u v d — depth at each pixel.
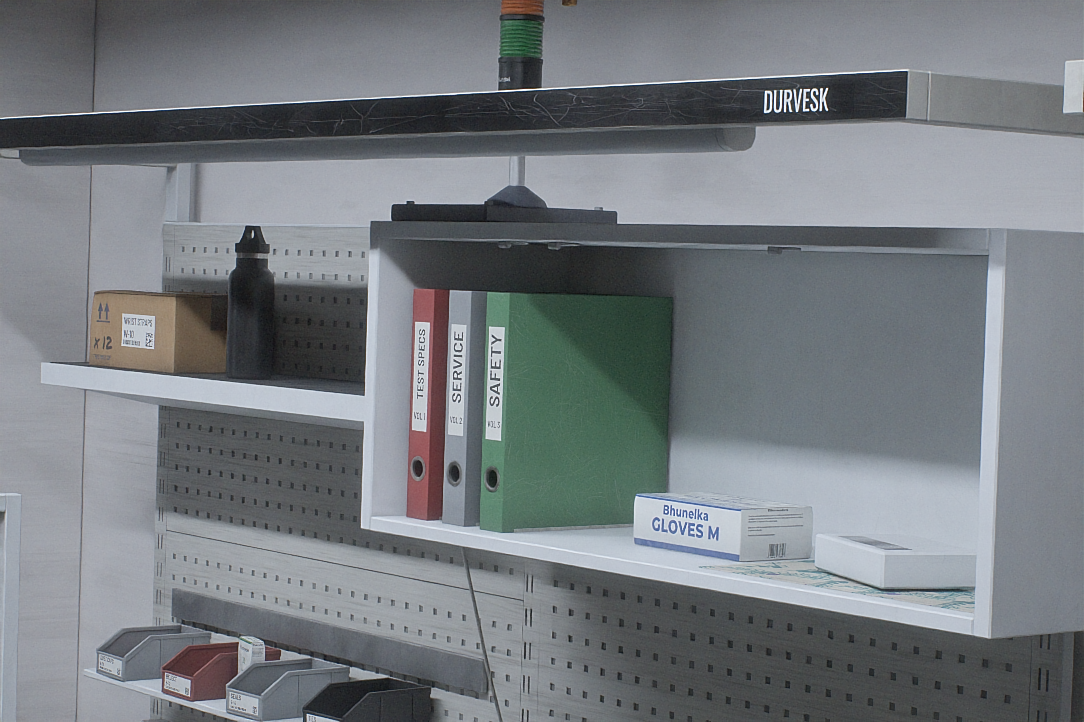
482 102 3.120
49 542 5.043
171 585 4.700
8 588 4.543
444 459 3.576
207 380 4.141
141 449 4.908
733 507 3.233
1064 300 2.788
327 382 4.151
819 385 3.425
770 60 3.562
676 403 3.648
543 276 3.809
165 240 4.722
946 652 3.221
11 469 4.986
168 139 3.702
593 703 3.759
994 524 2.738
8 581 4.543
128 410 4.947
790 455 3.467
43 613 5.042
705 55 3.667
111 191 5.003
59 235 5.025
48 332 5.020
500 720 3.837
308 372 4.350
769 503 3.308
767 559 3.244
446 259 3.700
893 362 3.320
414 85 4.219
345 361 4.264
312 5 4.456
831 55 3.470
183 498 4.668
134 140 3.778
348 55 4.369
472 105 3.136
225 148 3.642
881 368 3.336
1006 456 2.743
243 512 4.508
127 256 4.953
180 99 4.801
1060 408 2.792
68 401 5.054
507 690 3.919
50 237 5.013
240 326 4.154
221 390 4.107
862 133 3.424
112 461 4.995
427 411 3.608
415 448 3.630
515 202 3.572
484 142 3.171
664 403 3.638
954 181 3.296
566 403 3.531
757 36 3.583
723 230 3.069
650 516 3.358
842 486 3.390
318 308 4.327
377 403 3.639
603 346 3.566
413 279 3.667
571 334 3.530
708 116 2.803
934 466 3.263
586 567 3.266
